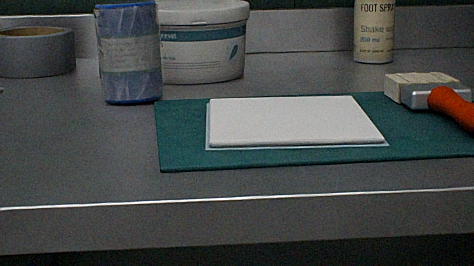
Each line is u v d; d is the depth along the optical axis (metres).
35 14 1.128
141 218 0.566
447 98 0.748
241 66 0.985
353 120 0.730
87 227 0.564
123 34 0.829
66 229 0.563
